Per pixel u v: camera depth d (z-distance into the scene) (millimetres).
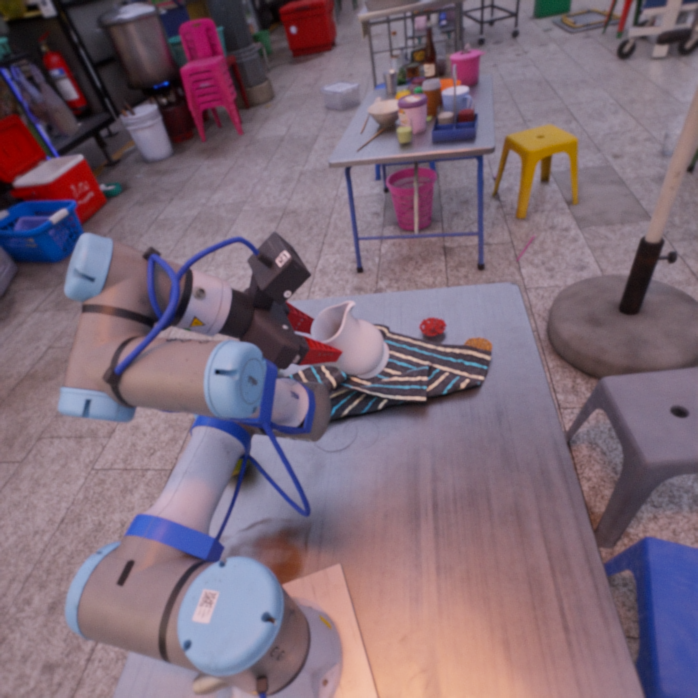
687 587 699
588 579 533
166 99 3862
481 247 1812
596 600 517
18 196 2833
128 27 3347
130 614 399
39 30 3392
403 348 866
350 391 781
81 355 375
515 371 783
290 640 401
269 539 639
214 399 338
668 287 1459
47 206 2771
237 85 4379
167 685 531
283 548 627
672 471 858
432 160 2366
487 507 618
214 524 672
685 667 633
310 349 499
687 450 855
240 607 373
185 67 3566
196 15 5058
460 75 1977
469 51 1971
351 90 3766
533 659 488
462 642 510
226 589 386
